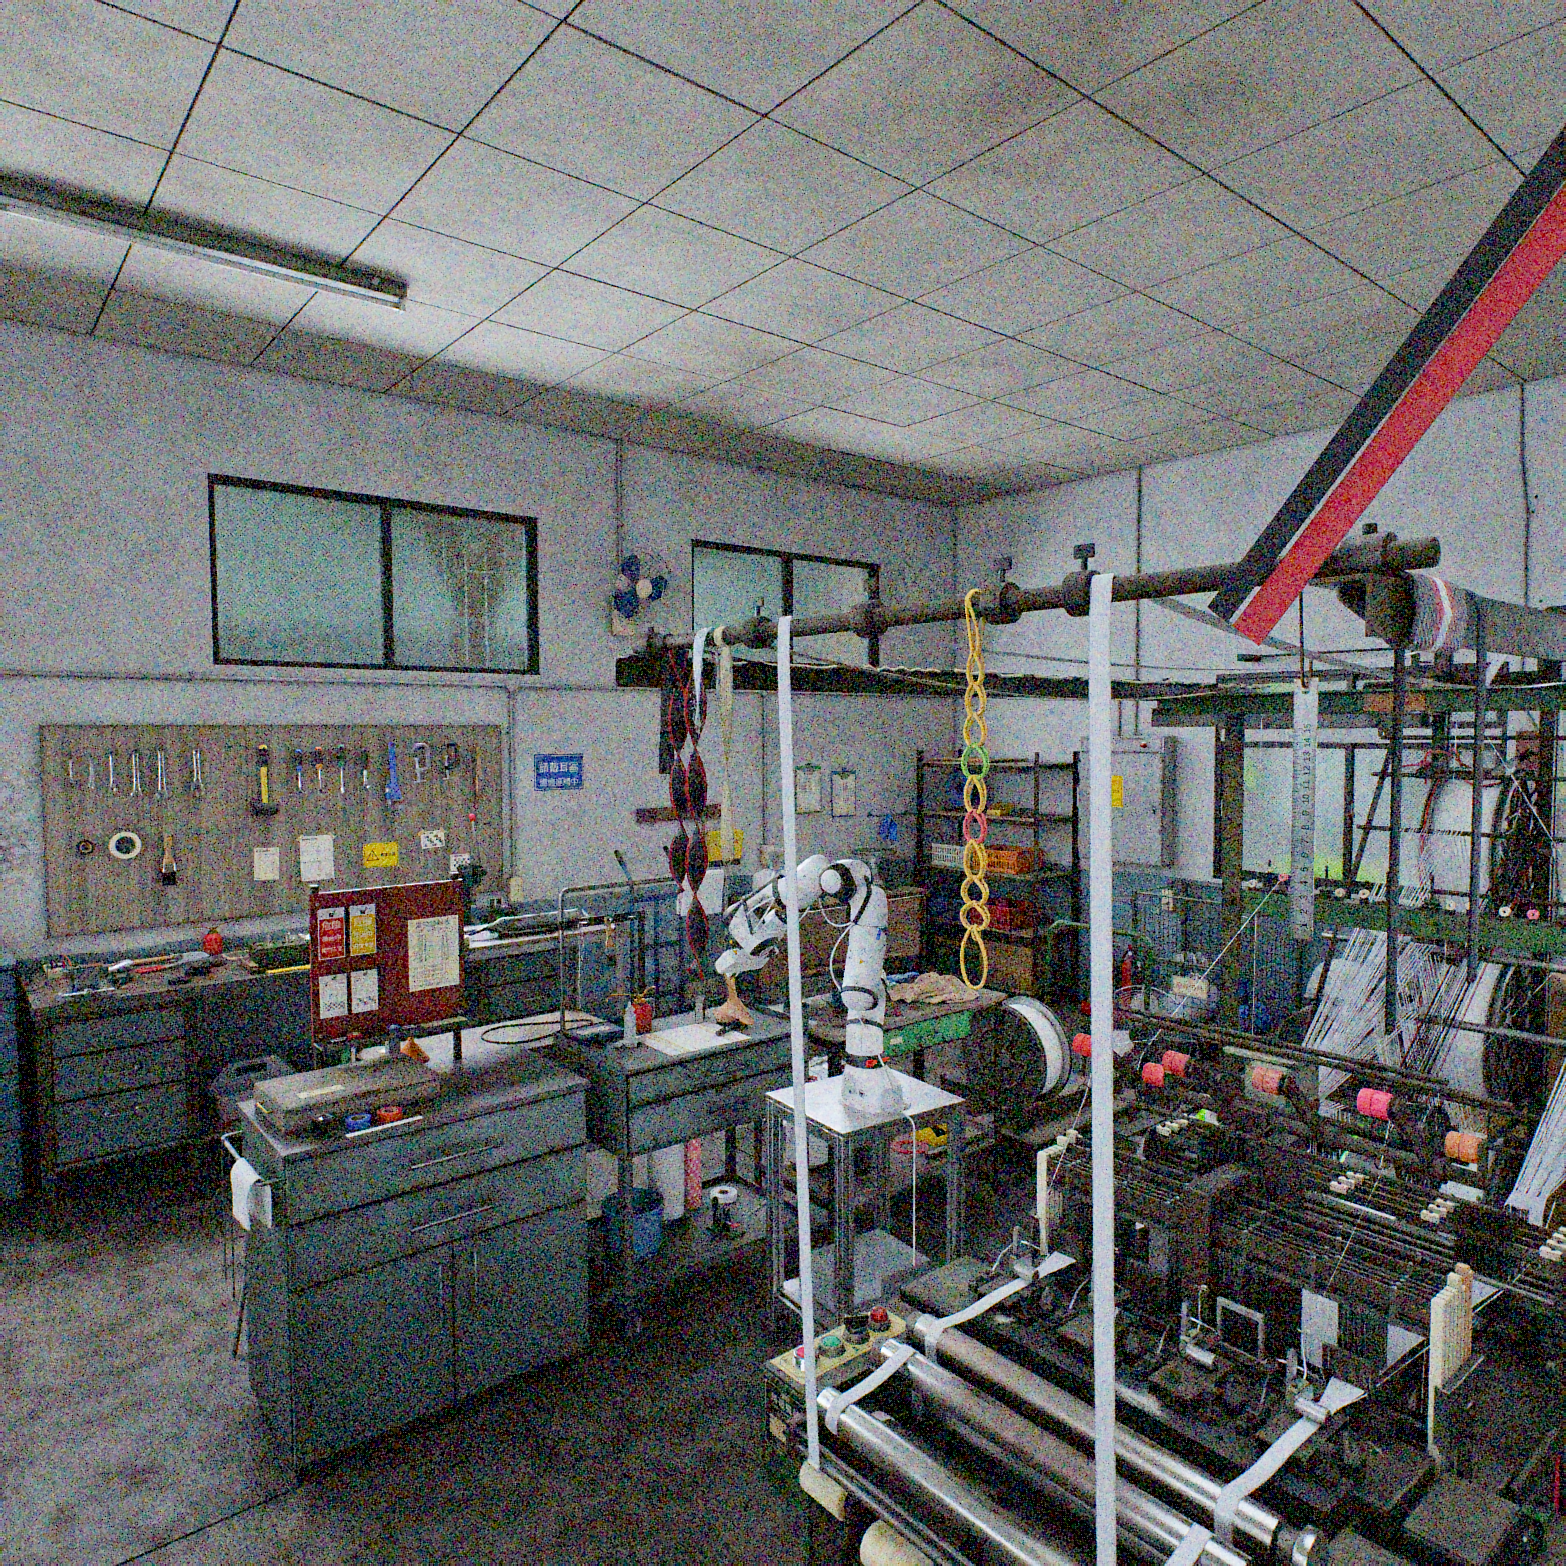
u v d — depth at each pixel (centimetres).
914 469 669.0
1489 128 290.5
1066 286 393.3
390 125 286.7
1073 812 706.4
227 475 473.0
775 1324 320.1
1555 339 448.7
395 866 523.4
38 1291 348.2
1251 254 366.8
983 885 97.6
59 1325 328.2
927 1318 142.4
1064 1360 137.1
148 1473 262.5
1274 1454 115.8
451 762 539.7
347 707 509.1
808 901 321.5
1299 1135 147.1
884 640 739.2
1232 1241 140.5
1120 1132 217.0
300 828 494.4
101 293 396.2
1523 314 421.4
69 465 435.0
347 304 406.9
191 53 256.1
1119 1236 159.8
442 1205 273.9
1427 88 272.1
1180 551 644.8
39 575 429.9
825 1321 302.2
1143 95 274.7
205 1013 474.5
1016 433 587.7
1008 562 93.6
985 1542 110.0
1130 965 660.4
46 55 256.6
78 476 437.1
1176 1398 127.9
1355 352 463.3
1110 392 516.9
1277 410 547.0
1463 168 311.2
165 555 458.1
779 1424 137.8
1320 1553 103.6
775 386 505.6
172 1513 249.0
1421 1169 135.1
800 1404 134.3
